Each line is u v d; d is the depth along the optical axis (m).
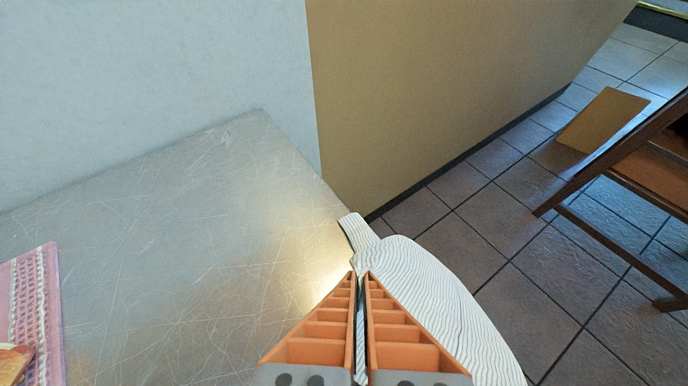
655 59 1.918
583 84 1.750
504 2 0.599
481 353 0.190
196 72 0.316
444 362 0.073
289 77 0.397
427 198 1.237
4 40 0.214
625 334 0.899
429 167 1.124
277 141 0.349
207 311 0.227
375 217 1.150
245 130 0.362
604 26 1.201
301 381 0.063
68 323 0.223
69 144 0.290
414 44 0.517
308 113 0.473
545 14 0.763
